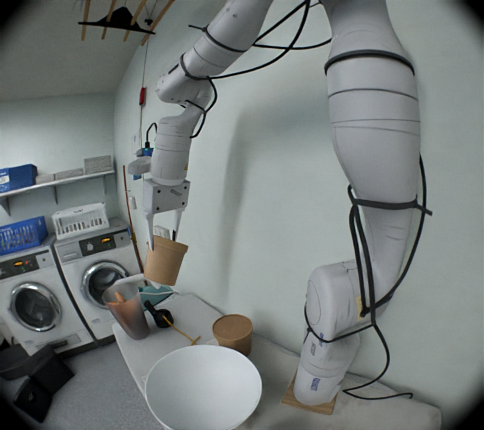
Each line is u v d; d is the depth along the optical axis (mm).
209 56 198
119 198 1697
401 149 102
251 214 454
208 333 499
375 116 103
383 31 84
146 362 354
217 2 358
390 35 83
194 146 563
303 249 373
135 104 974
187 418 195
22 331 553
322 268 206
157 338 458
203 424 185
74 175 1226
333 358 176
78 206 1460
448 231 167
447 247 169
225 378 312
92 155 1520
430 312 186
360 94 104
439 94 134
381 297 160
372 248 185
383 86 89
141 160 325
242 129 420
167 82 240
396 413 135
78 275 1010
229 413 217
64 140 1244
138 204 1134
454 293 155
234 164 460
